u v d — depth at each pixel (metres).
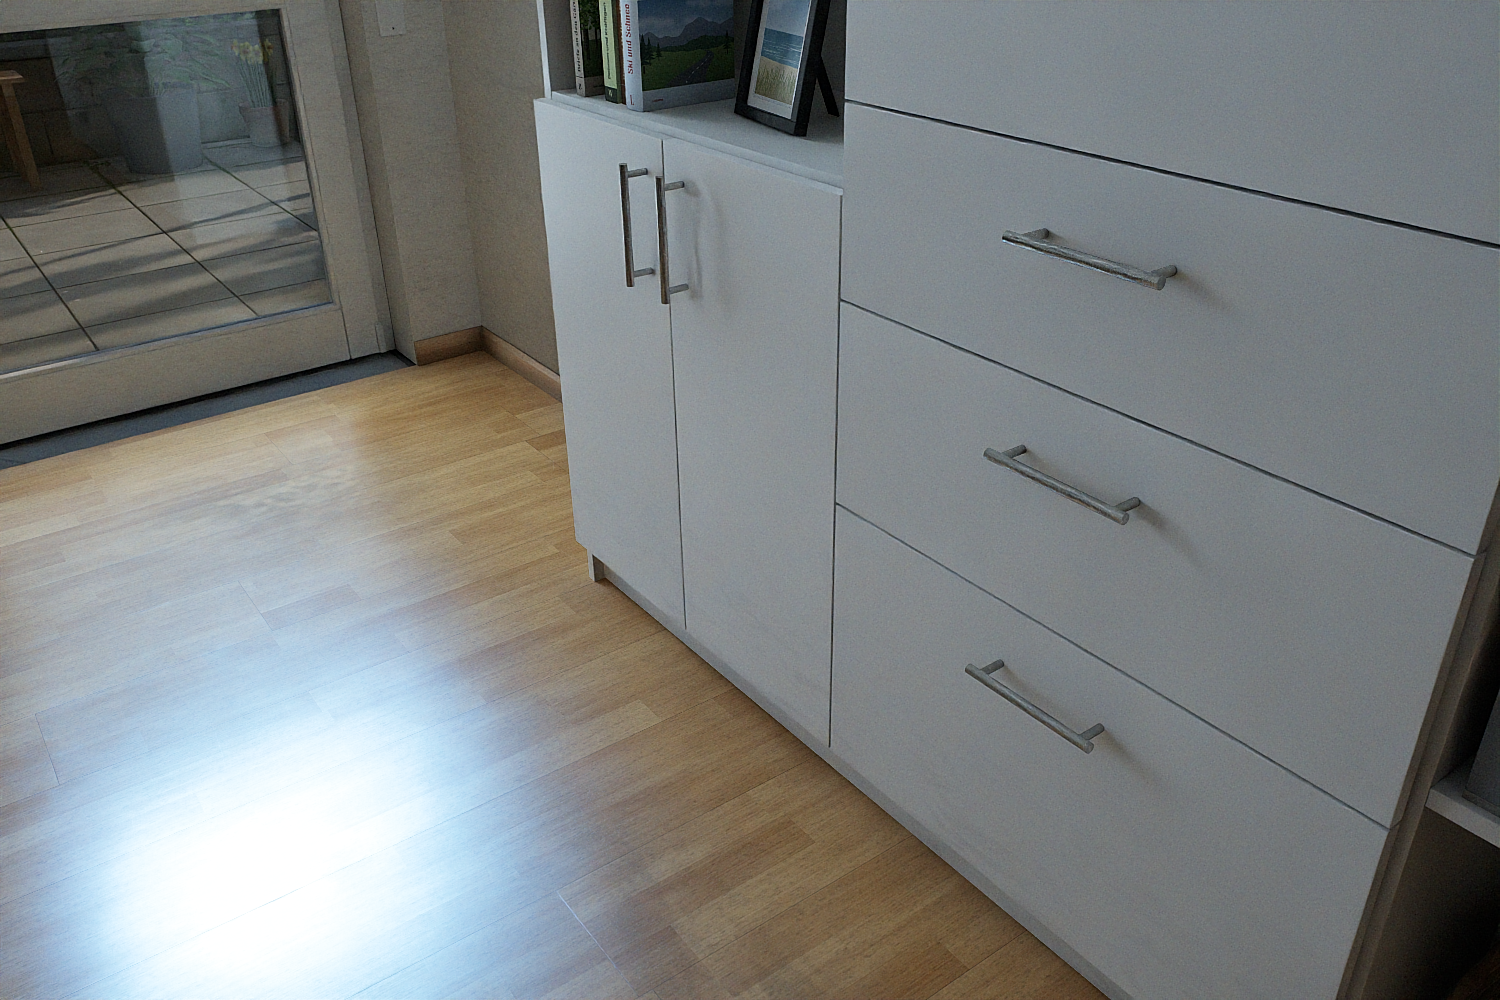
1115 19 0.916
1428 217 0.775
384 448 2.560
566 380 1.894
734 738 1.722
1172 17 0.878
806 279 1.321
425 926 1.434
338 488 2.406
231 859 1.533
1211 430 0.955
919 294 1.182
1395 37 0.759
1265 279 0.879
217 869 1.519
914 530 1.297
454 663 1.890
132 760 1.702
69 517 2.320
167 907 1.466
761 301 1.402
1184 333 0.949
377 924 1.438
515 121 2.548
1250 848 1.049
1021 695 1.235
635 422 1.747
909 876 1.490
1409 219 0.785
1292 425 0.896
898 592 1.353
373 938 1.420
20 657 1.922
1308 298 0.857
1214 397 0.944
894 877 1.489
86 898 1.481
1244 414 0.927
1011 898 1.419
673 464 1.691
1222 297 0.912
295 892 1.484
